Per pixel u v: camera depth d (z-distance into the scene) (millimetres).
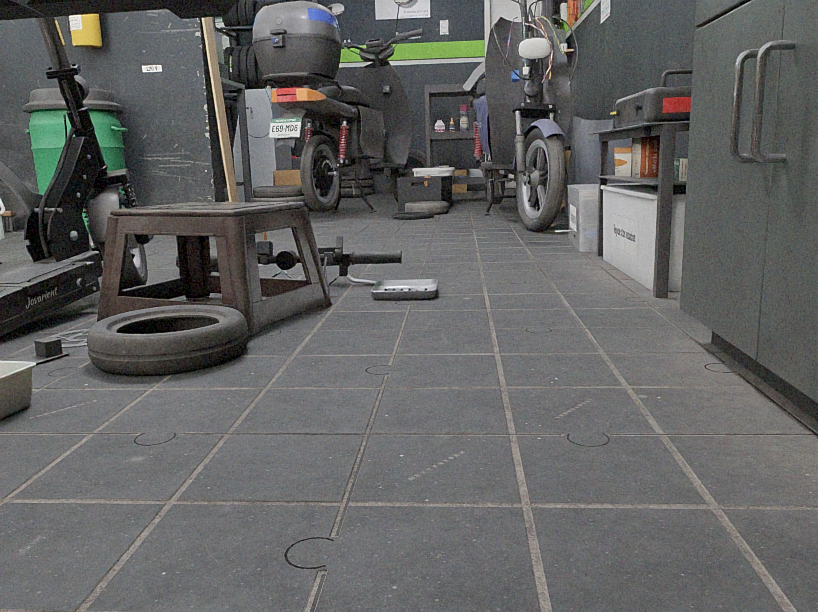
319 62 3444
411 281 1706
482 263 2078
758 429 790
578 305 1464
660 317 1337
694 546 561
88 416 895
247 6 5874
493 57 3057
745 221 886
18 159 3713
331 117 3827
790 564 533
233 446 786
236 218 1269
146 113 3612
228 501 660
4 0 148
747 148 877
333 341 1231
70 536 604
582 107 4512
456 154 6455
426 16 6209
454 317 1388
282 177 4379
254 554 568
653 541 570
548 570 534
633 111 1598
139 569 551
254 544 583
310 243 1476
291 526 610
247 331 1273
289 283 1561
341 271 1762
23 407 923
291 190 4077
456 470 709
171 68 3555
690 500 634
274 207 1379
